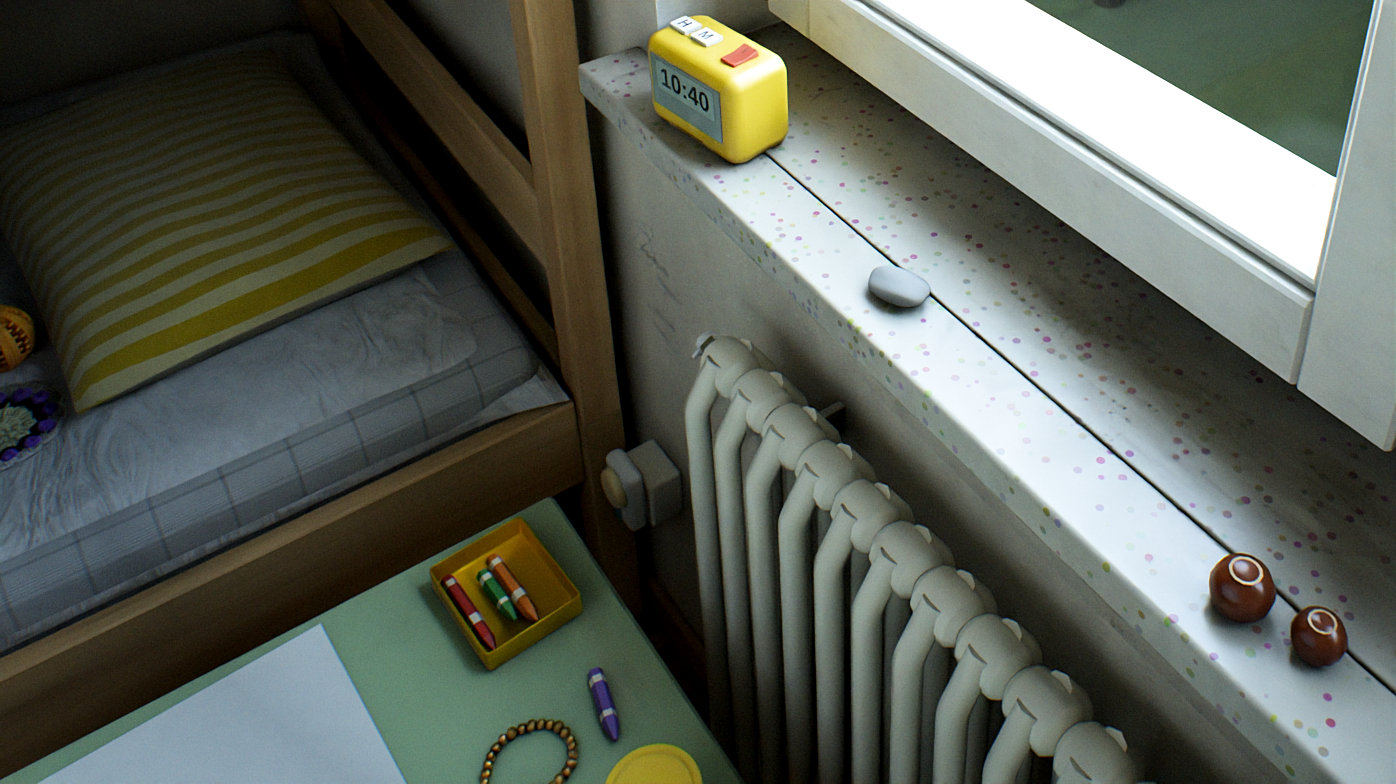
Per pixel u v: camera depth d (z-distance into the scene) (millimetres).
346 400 1317
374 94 2099
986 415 787
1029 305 872
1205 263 779
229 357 1369
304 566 1275
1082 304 874
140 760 953
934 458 944
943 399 797
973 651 812
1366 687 637
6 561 1151
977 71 926
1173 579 689
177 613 1207
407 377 1346
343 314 1426
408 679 1013
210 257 1377
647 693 1007
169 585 1206
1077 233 939
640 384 1437
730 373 1019
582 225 1309
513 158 1413
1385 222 664
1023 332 849
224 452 1255
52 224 1431
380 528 1315
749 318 1141
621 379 1487
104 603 1190
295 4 2048
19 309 1348
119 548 1183
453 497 1358
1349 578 691
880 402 987
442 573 1087
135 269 1358
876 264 906
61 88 1885
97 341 1295
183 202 1433
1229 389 808
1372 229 672
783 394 999
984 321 857
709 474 1063
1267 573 667
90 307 1323
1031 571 880
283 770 949
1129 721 836
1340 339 711
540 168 1276
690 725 985
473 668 1022
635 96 1087
